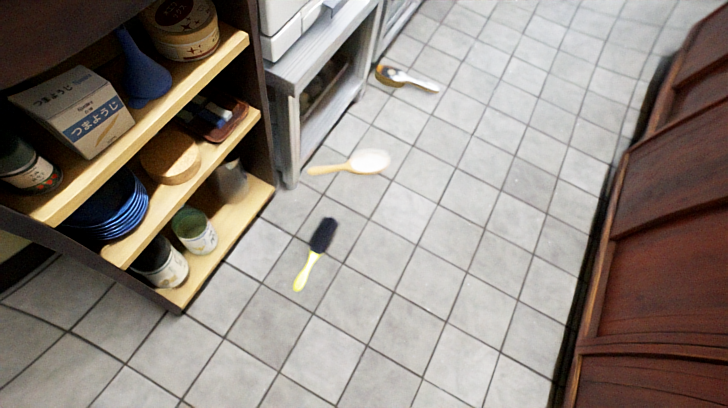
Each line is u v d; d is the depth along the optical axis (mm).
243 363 878
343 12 770
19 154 366
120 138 452
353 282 991
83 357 848
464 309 993
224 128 677
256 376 869
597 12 1634
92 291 908
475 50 1449
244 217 933
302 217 1057
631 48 1548
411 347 937
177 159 609
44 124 391
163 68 489
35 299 892
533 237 1113
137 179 565
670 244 852
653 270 851
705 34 1378
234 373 866
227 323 913
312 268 996
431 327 964
